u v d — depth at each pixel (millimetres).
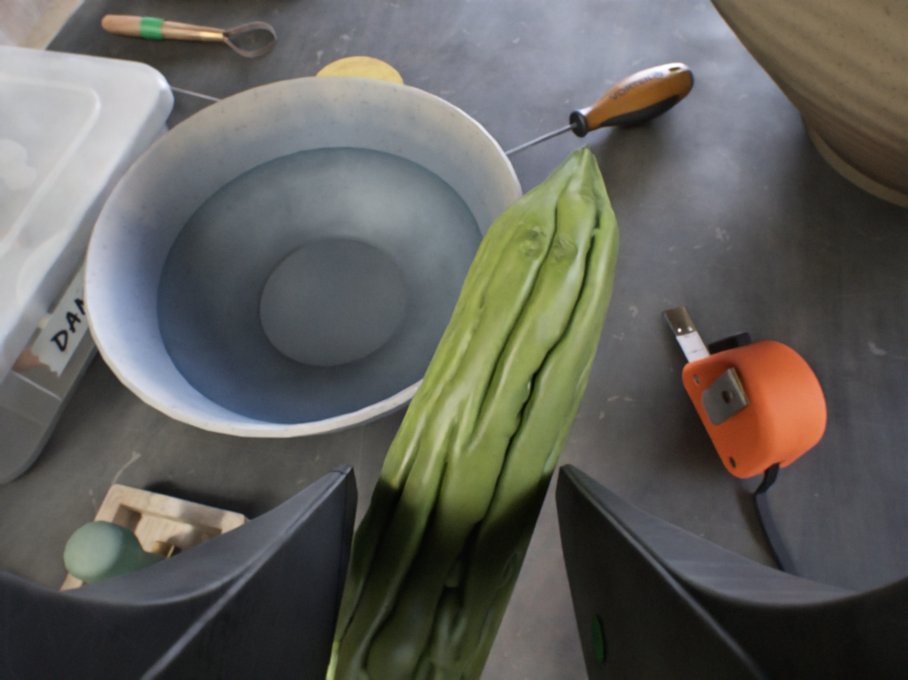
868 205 418
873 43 223
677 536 90
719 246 409
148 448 363
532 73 496
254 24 536
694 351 370
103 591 65
